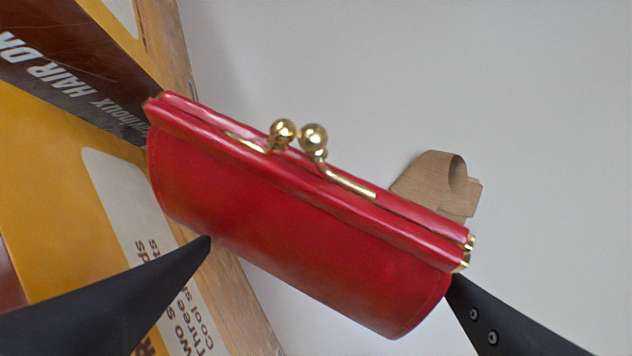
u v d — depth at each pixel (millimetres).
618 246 389
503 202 390
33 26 166
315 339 355
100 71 218
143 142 365
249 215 91
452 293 92
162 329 149
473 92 409
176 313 169
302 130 66
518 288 375
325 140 66
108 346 57
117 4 210
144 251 169
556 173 399
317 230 84
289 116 391
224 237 106
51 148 135
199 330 184
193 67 394
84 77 220
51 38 178
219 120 84
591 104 415
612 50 429
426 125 399
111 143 195
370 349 357
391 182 386
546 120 408
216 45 399
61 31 175
